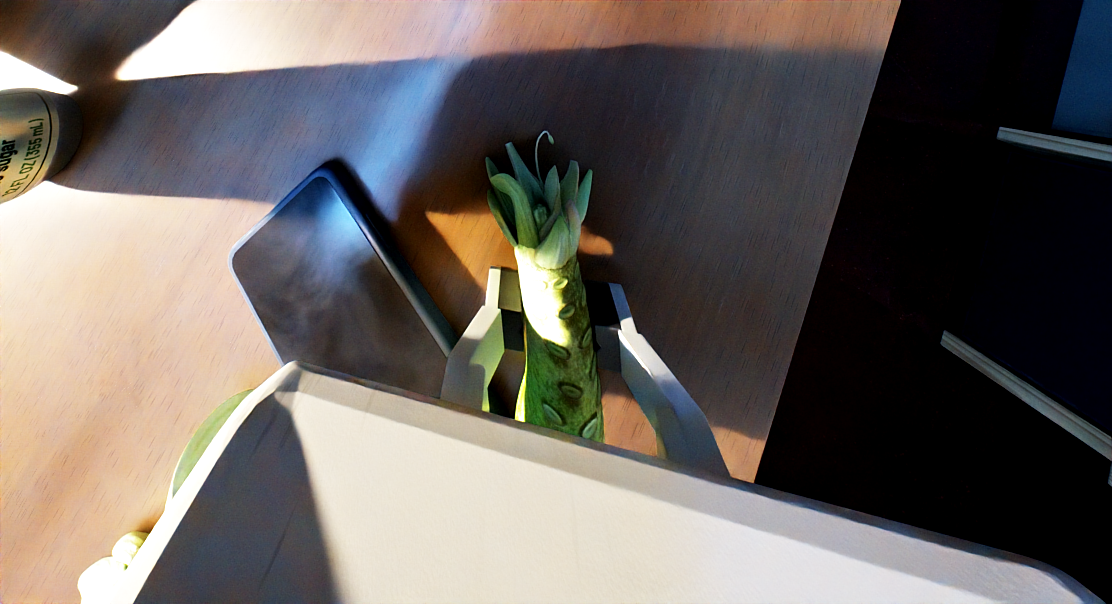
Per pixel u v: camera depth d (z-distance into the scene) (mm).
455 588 52
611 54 140
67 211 159
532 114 140
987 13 739
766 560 52
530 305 99
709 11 139
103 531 129
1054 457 587
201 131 158
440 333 120
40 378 144
